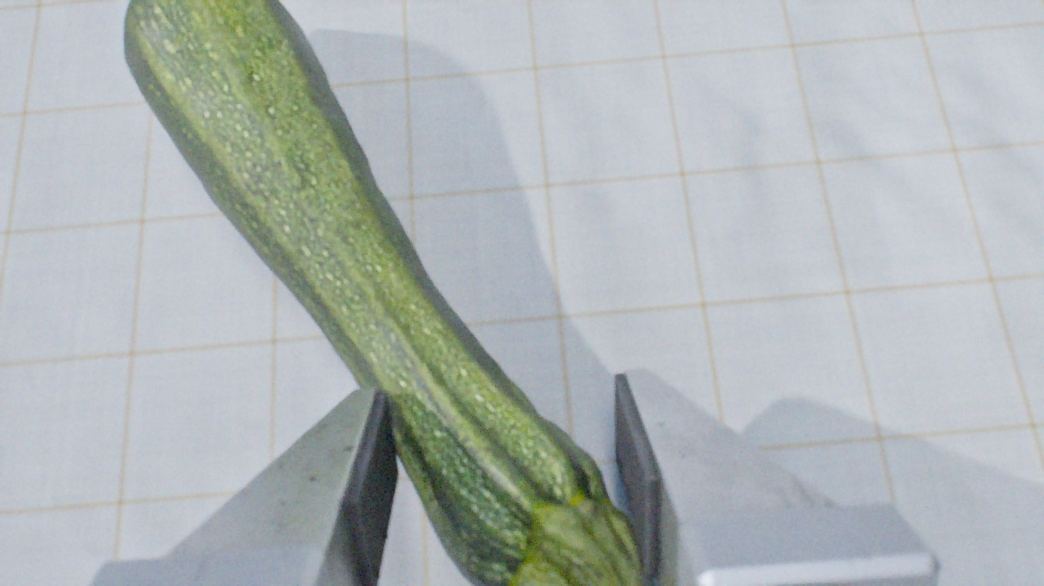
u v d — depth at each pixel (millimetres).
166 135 186
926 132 180
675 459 109
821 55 187
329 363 168
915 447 158
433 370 140
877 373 163
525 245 175
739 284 170
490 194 179
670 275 171
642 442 116
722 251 173
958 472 156
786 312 168
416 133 184
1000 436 158
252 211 148
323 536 98
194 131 150
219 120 148
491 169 181
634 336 167
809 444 159
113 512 159
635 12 193
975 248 171
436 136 184
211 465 162
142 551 157
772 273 171
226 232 178
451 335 145
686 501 100
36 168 185
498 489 125
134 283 175
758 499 99
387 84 189
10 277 176
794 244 173
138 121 188
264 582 86
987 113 181
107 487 161
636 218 176
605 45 190
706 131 182
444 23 194
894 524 88
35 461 163
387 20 195
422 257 175
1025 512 153
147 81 155
